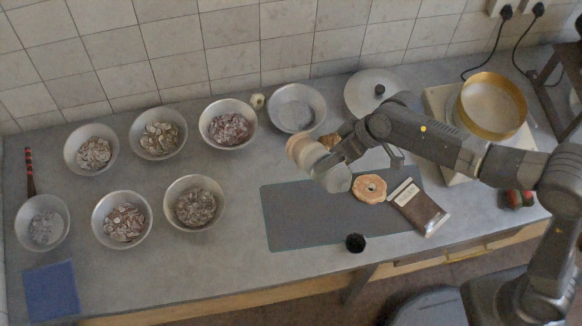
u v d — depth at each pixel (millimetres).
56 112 1567
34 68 1367
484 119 1511
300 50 1575
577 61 1539
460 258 1573
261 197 1529
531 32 1729
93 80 1479
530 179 860
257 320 2169
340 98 1685
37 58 1336
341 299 2182
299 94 1666
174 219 1470
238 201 1527
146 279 1419
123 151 1589
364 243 1452
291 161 1586
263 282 1425
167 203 1482
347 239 1455
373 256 1462
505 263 2288
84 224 1483
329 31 1523
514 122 1509
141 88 1566
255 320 2169
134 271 1427
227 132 1614
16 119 1545
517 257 2301
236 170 1569
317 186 1548
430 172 1579
